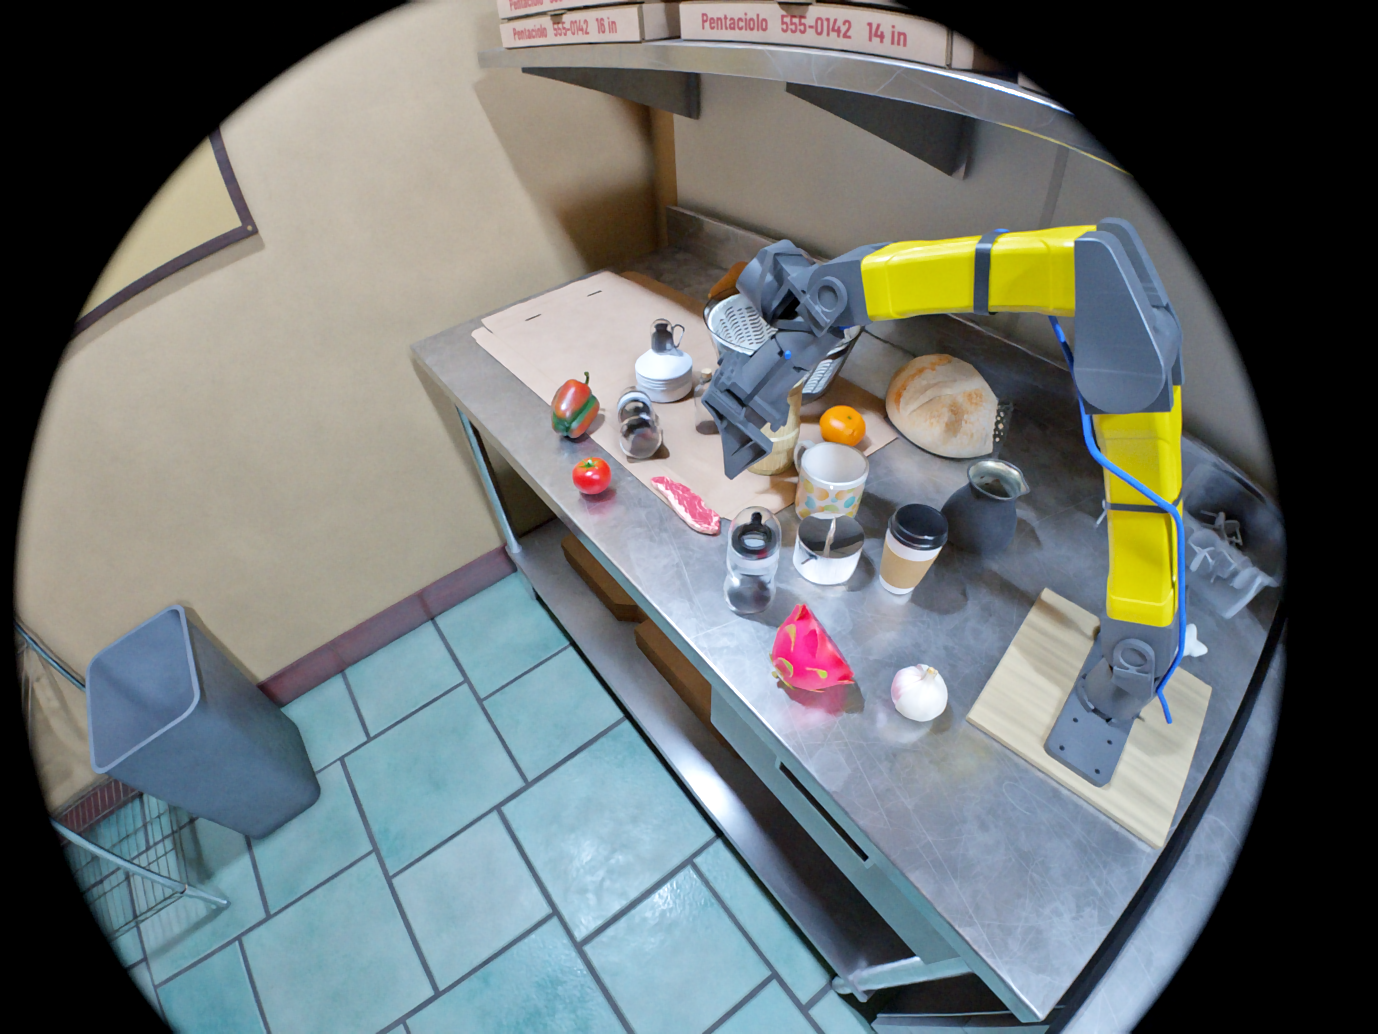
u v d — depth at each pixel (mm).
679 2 579
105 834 1450
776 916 1251
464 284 1271
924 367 813
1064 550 696
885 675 610
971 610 652
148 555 1181
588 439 915
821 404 920
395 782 1523
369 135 959
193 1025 1128
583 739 1561
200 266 922
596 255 1422
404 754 1573
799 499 733
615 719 1591
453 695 1681
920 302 445
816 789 557
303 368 1169
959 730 564
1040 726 545
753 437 621
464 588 1868
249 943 1269
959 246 400
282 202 944
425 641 1813
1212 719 534
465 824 1440
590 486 798
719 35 533
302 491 1340
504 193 1189
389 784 1520
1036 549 701
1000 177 736
